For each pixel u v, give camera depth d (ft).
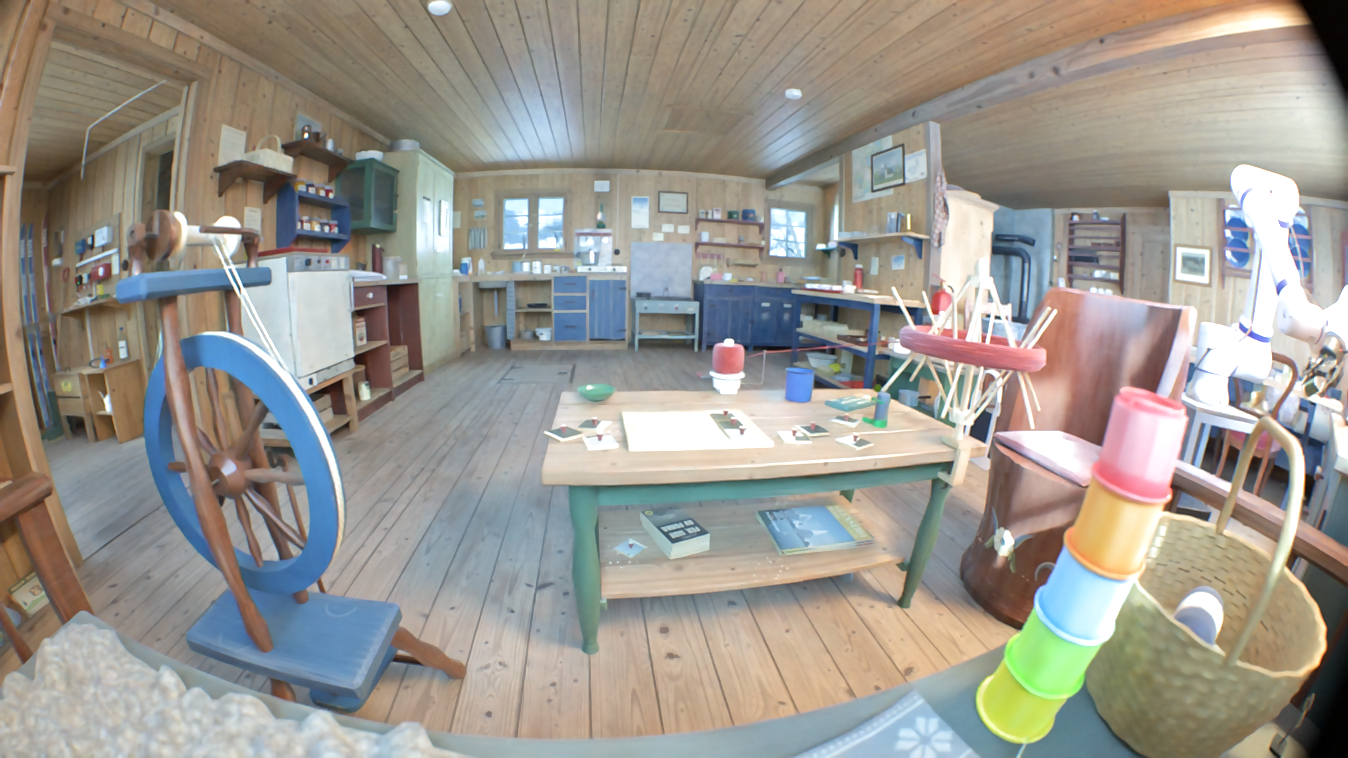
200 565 3.099
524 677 2.754
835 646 3.011
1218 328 2.194
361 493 5.226
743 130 11.500
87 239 4.936
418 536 4.428
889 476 2.962
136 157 4.922
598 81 8.474
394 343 11.194
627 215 17.407
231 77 4.303
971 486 5.564
